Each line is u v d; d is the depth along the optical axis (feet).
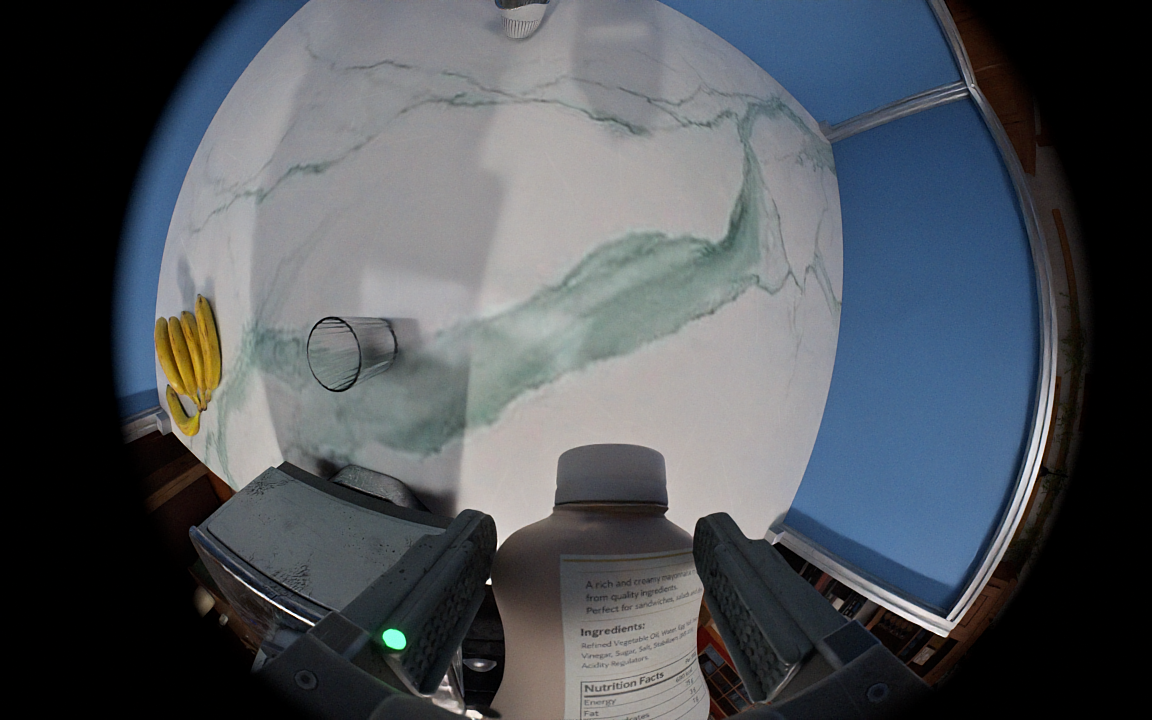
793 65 1.354
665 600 0.214
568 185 1.057
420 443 0.896
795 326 1.599
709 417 1.356
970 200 0.609
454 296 0.934
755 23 1.101
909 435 1.055
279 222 0.596
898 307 1.342
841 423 1.653
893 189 1.331
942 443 0.776
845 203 1.861
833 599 2.845
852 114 1.489
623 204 1.142
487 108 0.908
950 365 0.853
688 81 1.258
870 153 1.500
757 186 1.443
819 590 2.607
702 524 0.272
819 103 1.617
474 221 0.942
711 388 1.348
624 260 1.154
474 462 0.974
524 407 1.040
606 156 1.105
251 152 0.411
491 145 0.935
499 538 1.007
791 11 0.819
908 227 1.236
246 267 0.524
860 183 1.670
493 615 1.859
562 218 1.057
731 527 0.235
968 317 0.737
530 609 0.183
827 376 1.828
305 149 0.596
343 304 0.770
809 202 1.679
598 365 1.135
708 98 1.310
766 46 1.292
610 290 1.139
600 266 1.120
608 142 1.105
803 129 1.726
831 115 1.670
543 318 1.052
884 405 1.328
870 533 1.027
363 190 0.761
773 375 1.531
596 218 1.105
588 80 1.051
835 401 1.765
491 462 0.998
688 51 1.262
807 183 1.681
